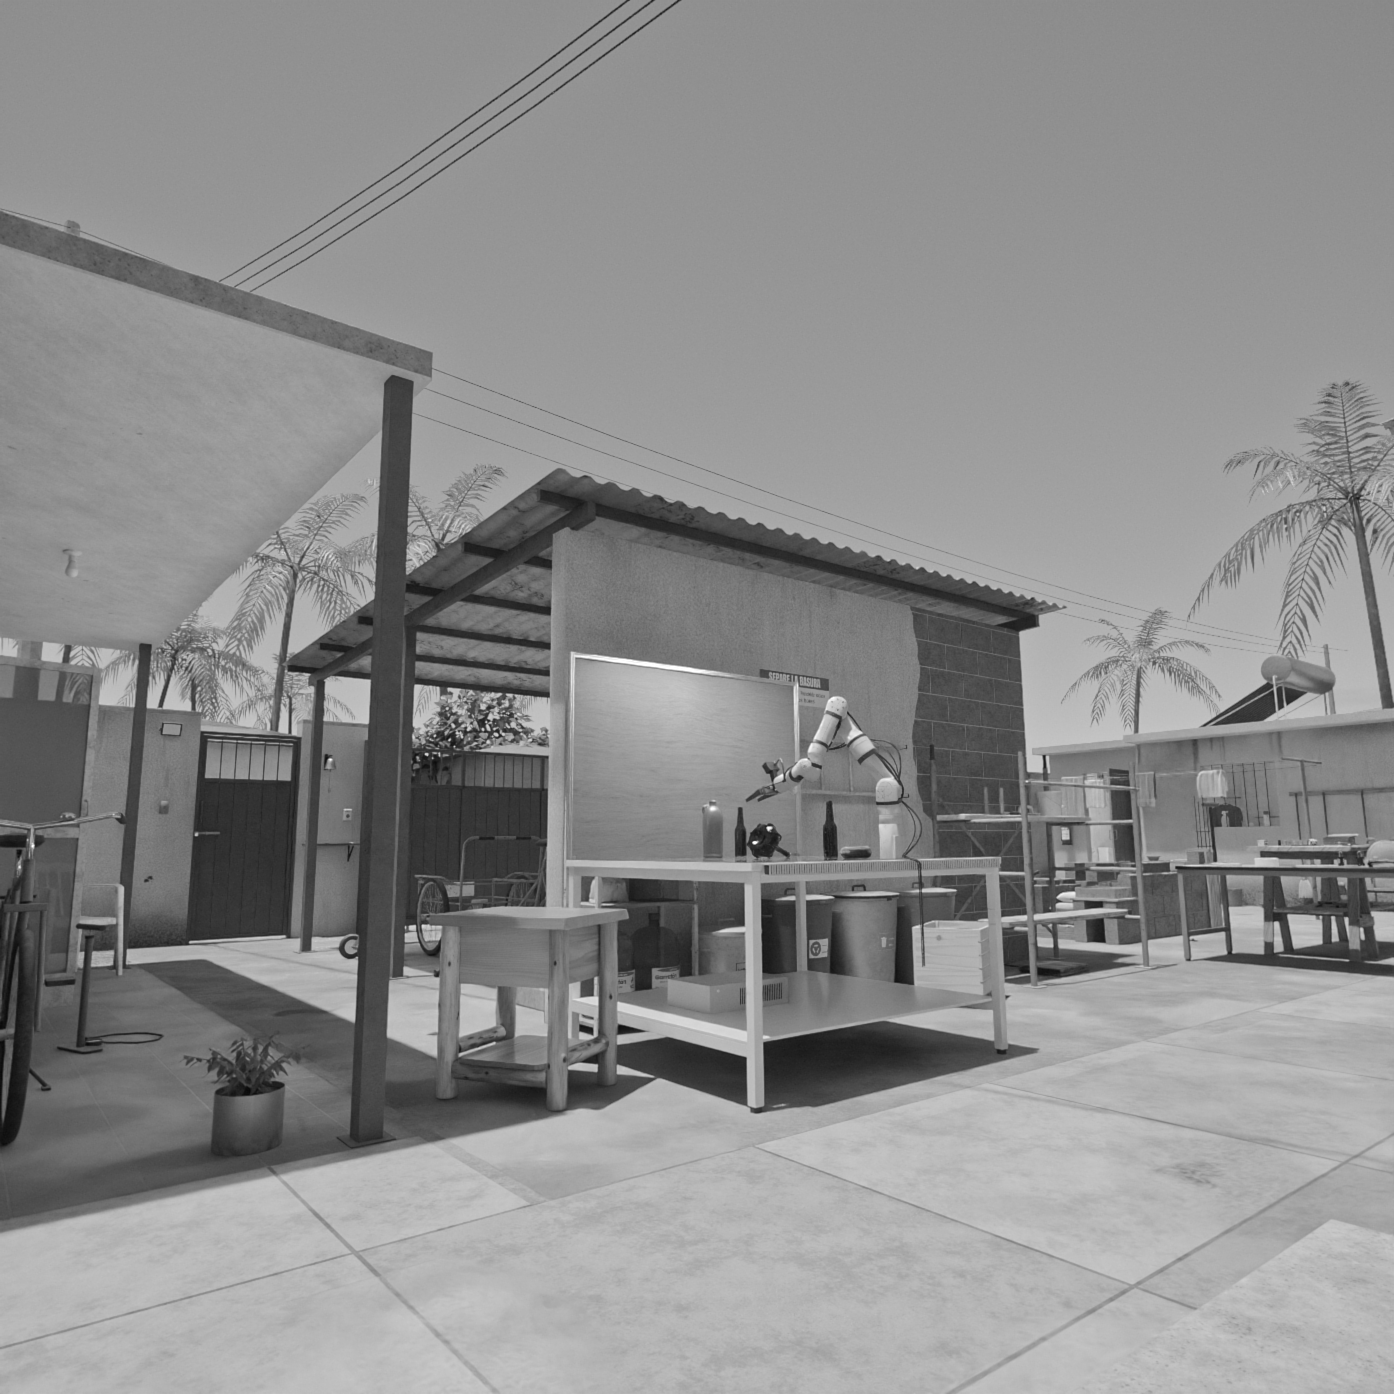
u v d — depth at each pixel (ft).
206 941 30.566
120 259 9.101
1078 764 52.453
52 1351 5.688
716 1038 11.195
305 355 10.409
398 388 10.863
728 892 18.219
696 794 15.920
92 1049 14.024
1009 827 24.249
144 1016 17.007
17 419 11.905
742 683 16.863
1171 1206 7.810
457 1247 7.118
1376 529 58.760
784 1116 10.470
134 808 24.365
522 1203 7.983
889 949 18.539
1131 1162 8.886
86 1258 6.976
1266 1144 9.381
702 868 11.629
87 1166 8.997
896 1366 5.455
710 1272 6.671
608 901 15.757
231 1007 17.895
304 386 11.109
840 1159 9.033
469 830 35.374
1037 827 59.281
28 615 21.887
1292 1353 5.537
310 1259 6.930
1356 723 40.166
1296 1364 5.421
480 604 22.403
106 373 10.770
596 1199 8.061
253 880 31.012
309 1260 6.914
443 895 25.667
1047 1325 5.905
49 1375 5.429
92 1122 10.443
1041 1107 10.748
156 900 29.145
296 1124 10.309
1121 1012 16.665
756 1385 5.275
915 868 12.555
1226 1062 12.856
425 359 10.975
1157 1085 11.675
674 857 15.482
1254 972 21.570
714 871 11.492
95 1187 8.437
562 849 16.093
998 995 13.549
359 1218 7.688
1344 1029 15.026
